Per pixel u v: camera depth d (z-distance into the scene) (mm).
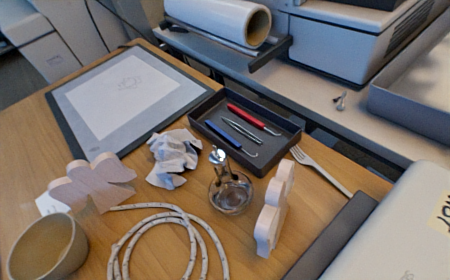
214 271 339
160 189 446
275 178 276
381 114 443
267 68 622
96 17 891
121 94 663
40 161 563
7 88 2849
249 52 524
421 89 472
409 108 391
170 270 351
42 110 708
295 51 567
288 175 290
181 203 418
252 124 502
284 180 290
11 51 3653
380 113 444
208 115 546
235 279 327
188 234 380
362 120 456
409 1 422
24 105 748
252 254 343
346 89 518
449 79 473
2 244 436
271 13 552
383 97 414
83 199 392
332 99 507
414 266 212
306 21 494
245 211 386
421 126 398
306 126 648
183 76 661
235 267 337
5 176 553
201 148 465
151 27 946
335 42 473
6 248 429
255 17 548
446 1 573
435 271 207
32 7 845
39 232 377
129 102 631
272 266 328
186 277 334
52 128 639
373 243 229
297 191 391
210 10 549
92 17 834
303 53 552
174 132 510
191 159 453
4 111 749
